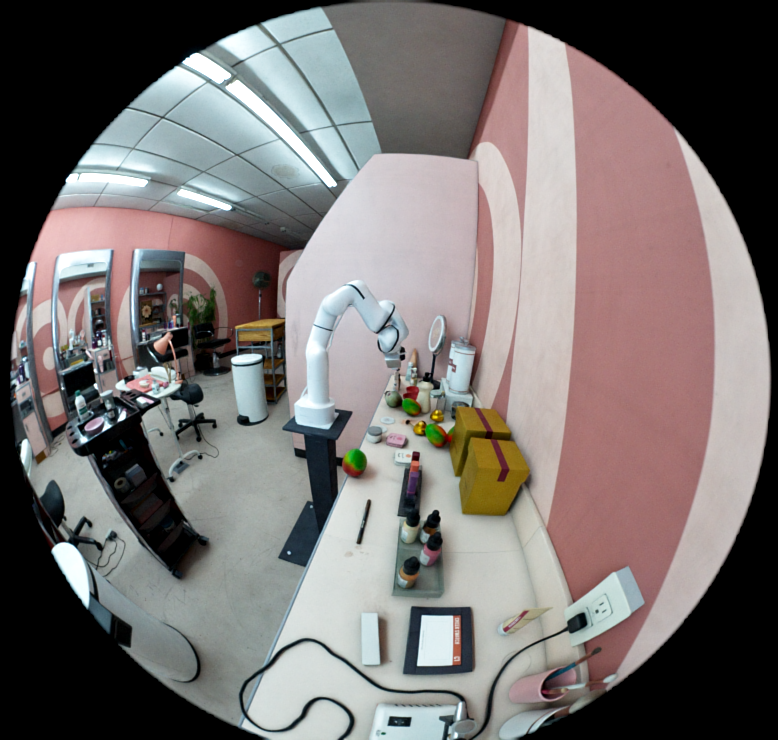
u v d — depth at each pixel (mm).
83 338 1066
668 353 133
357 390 1570
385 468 633
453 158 1009
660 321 143
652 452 144
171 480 1144
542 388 468
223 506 1146
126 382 1077
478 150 943
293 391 1641
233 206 2628
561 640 114
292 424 816
